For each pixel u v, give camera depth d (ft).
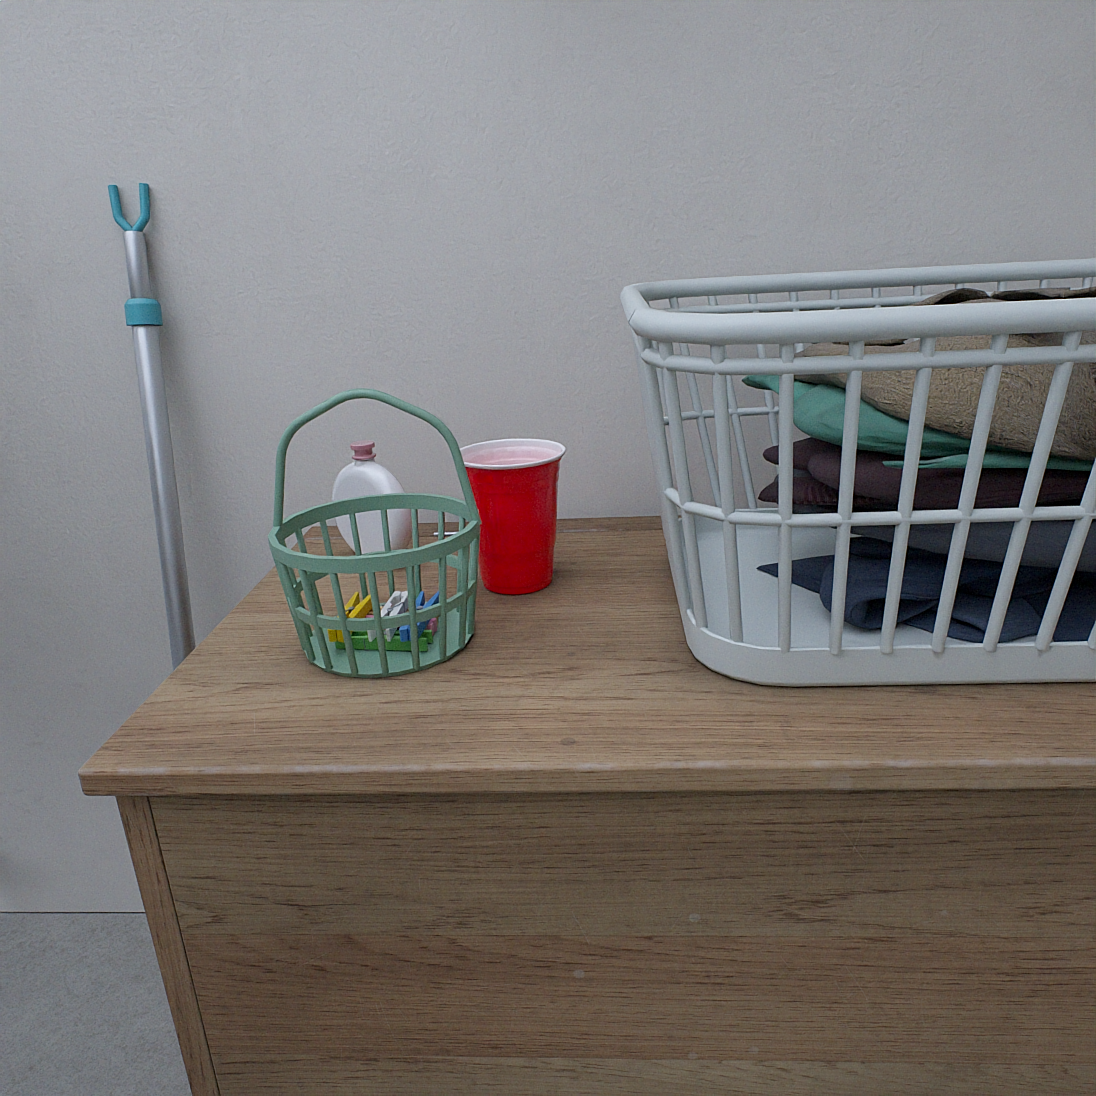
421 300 2.897
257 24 2.647
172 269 2.910
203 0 2.634
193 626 3.365
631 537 2.845
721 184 2.723
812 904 1.818
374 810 1.802
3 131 2.794
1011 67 2.570
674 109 2.660
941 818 1.728
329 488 3.141
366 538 2.681
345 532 2.738
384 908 1.888
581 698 1.880
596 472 3.063
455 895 1.865
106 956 3.649
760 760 1.631
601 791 1.663
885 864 1.773
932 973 1.861
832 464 1.964
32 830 3.750
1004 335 1.495
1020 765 1.590
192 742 1.793
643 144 2.698
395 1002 1.979
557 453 2.451
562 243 2.810
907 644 2.003
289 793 1.706
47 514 3.241
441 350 2.949
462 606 2.078
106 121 2.766
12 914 3.913
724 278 2.600
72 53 2.705
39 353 3.035
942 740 1.661
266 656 2.154
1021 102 2.599
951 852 1.754
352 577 2.634
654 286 2.542
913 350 1.994
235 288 2.920
